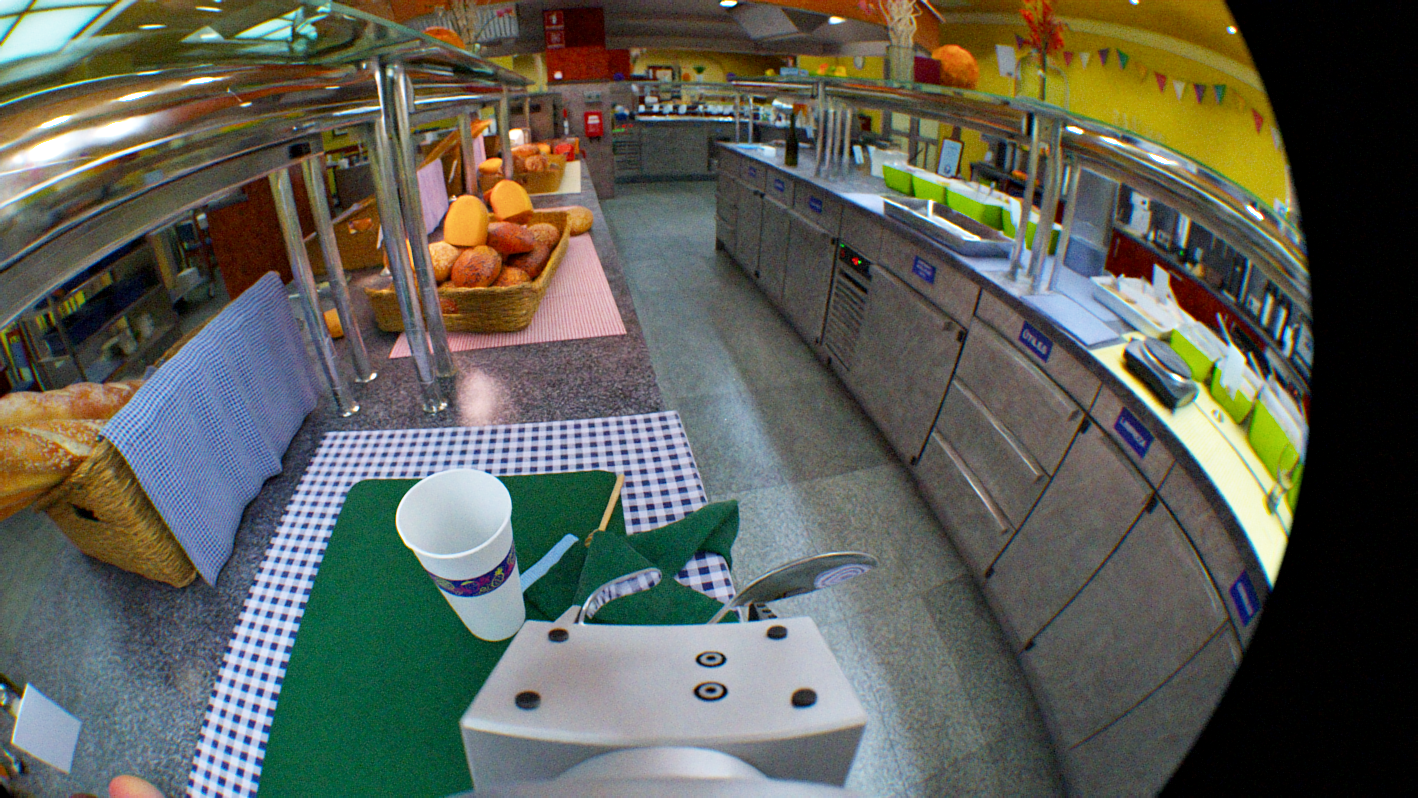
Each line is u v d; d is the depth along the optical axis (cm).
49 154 9.0
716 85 606.2
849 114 192.9
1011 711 65.3
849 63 666.4
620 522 52.2
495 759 7.7
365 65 47.0
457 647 38.8
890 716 81.3
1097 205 91.1
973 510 110.1
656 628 12.4
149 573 39.1
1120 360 60.7
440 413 72.4
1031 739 53.4
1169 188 36.4
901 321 151.5
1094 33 177.3
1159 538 37.1
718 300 301.6
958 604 104.4
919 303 135.3
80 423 29.8
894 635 102.9
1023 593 80.5
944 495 126.0
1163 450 41.4
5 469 18.2
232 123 22.8
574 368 81.5
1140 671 27.4
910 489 150.9
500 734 7.8
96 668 25.1
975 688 77.8
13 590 79.1
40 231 9.3
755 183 284.3
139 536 34.1
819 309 218.3
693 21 496.2
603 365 81.7
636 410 70.5
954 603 105.2
